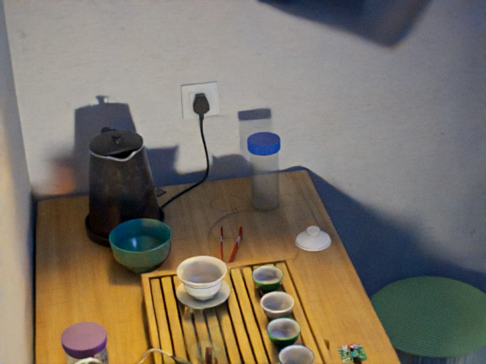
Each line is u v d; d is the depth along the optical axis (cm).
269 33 222.0
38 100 219.4
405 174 247.7
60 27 212.0
